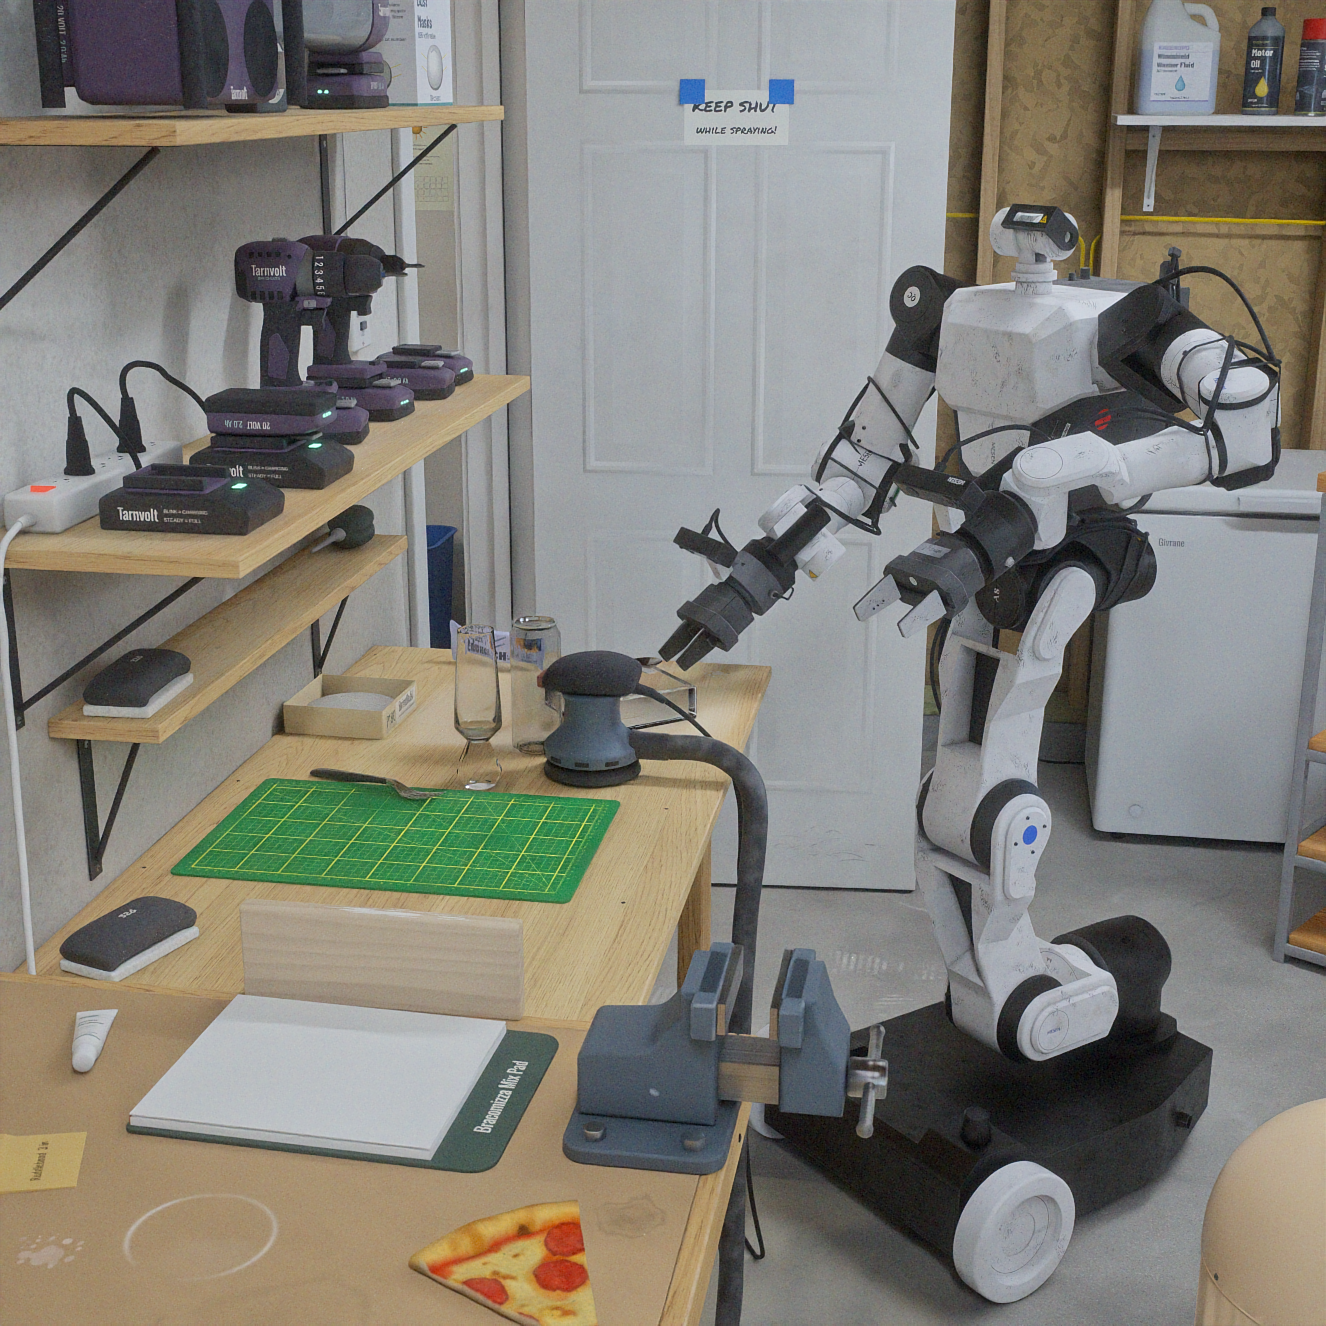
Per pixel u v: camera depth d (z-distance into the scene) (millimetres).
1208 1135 3146
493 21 3662
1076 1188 2831
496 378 2679
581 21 3600
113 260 1993
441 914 1626
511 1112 1478
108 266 1981
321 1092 1487
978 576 2146
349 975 1644
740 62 3601
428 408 2434
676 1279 1279
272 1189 1382
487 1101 1494
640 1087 1437
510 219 3780
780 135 3630
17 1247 1313
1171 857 4272
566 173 3689
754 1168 3048
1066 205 4623
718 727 2553
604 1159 1408
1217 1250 1986
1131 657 4205
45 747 1901
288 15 1828
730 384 3783
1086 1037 2958
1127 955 3040
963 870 2834
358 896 2023
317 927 1635
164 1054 1573
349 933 1632
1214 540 4099
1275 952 3763
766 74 3601
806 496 2718
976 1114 2730
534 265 3746
